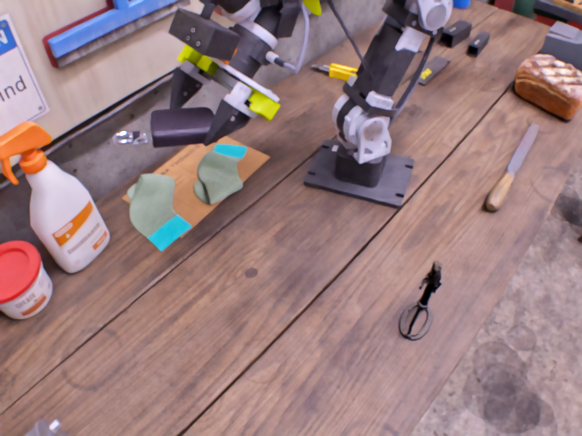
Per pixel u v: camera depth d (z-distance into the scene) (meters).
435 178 0.814
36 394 0.567
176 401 0.562
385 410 0.544
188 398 0.565
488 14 1.293
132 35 0.681
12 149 0.532
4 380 0.580
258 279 0.685
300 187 0.812
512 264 0.680
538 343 1.514
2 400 0.559
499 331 1.559
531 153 0.853
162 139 0.531
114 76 0.694
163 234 0.746
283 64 0.518
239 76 0.523
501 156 0.849
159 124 0.536
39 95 0.606
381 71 0.652
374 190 0.787
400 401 0.550
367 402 0.552
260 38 0.519
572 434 1.285
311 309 0.646
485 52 1.127
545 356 1.478
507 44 1.160
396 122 0.929
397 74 0.654
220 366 0.594
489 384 1.430
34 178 0.580
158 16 0.682
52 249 0.650
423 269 0.683
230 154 0.869
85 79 0.656
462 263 0.687
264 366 0.591
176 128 0.535
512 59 1.103
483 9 1.318
